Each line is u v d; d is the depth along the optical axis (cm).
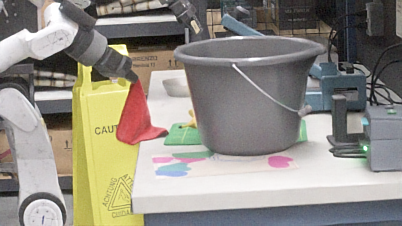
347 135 230.6
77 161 386.3
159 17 497.3
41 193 270.7
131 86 242.5
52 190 272.6
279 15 375.7
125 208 371.6
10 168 453.2
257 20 412.7
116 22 488.4
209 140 222.5
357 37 350.4
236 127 216.7
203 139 224.9
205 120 221.0
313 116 259.1
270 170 208.3
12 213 477.4
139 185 202.6
